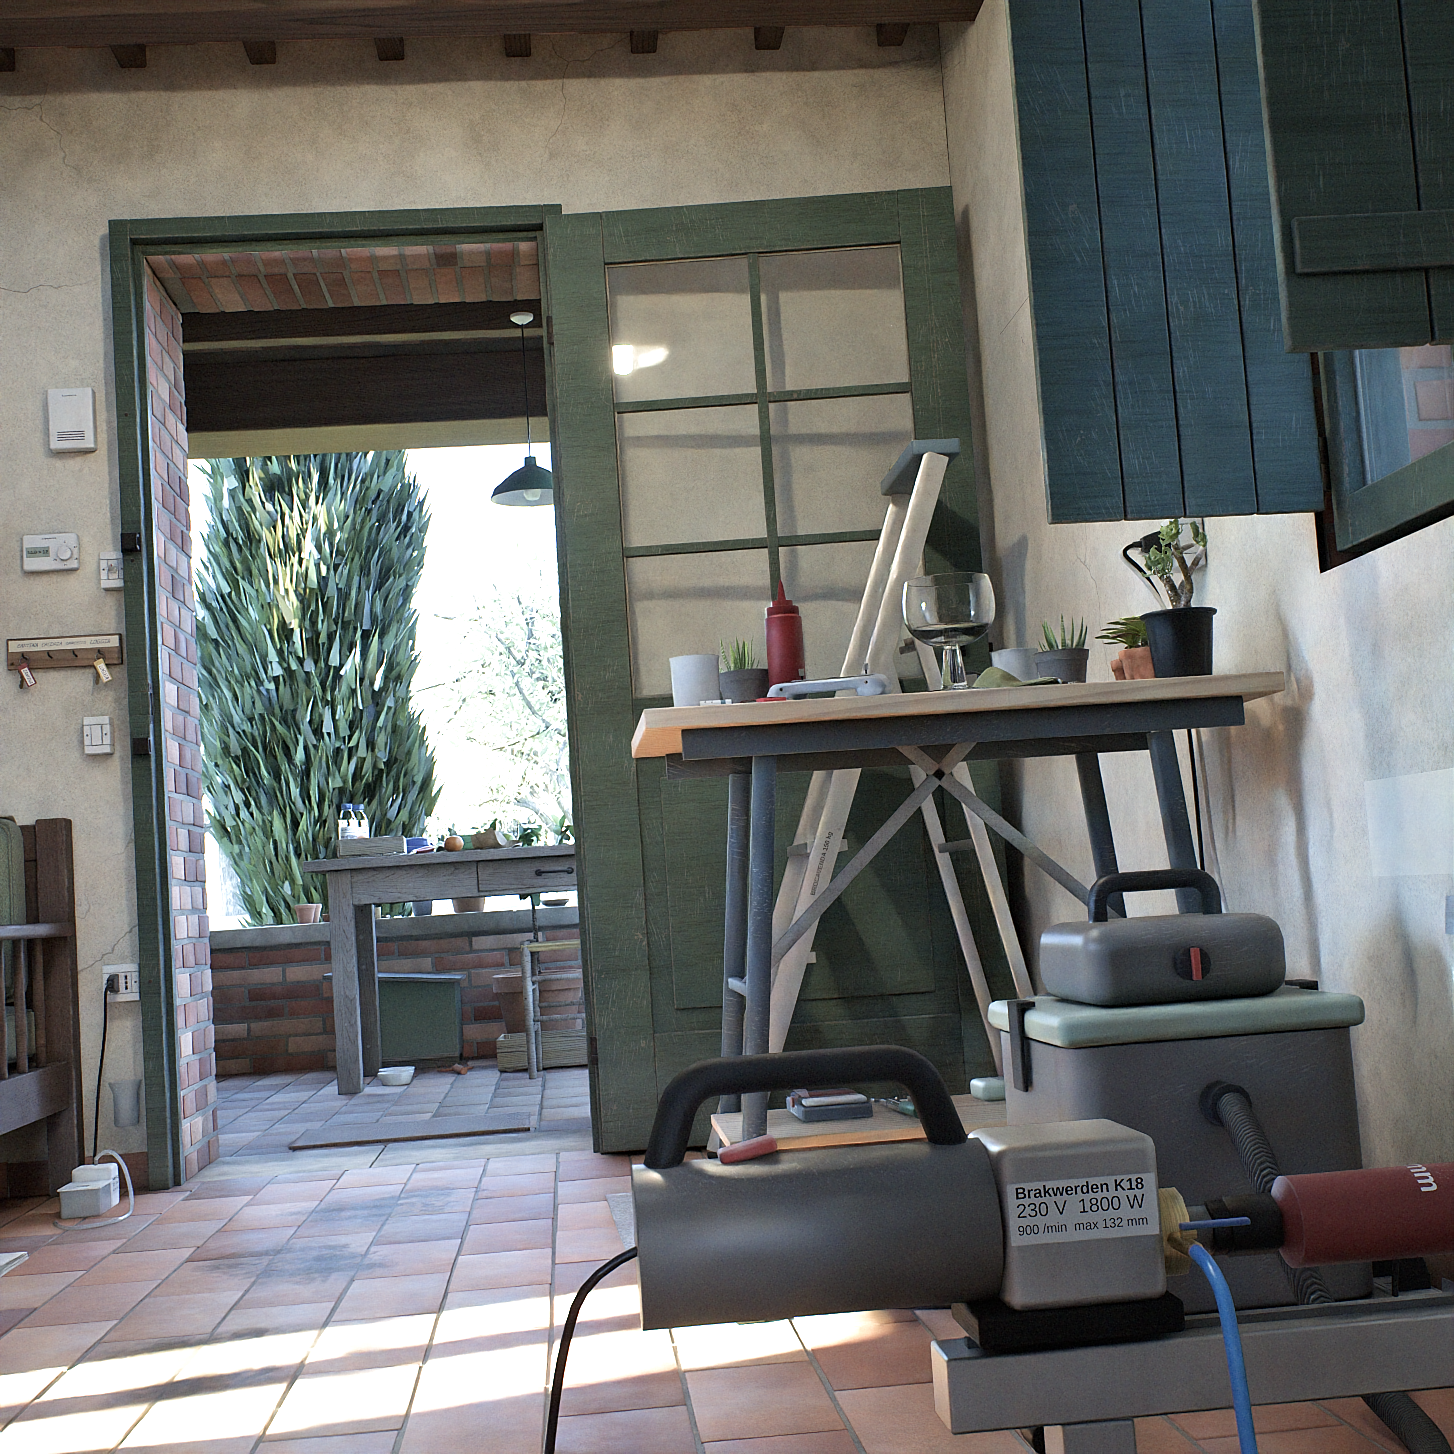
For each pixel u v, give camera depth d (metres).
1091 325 2.522
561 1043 6.702
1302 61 1.742
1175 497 2.514
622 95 4.631
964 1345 1.341
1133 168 2.549
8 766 4.368
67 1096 4.240
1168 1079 2.144
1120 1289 1.295
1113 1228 1.297
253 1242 3.450
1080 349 2.517
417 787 11.855
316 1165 4.476
